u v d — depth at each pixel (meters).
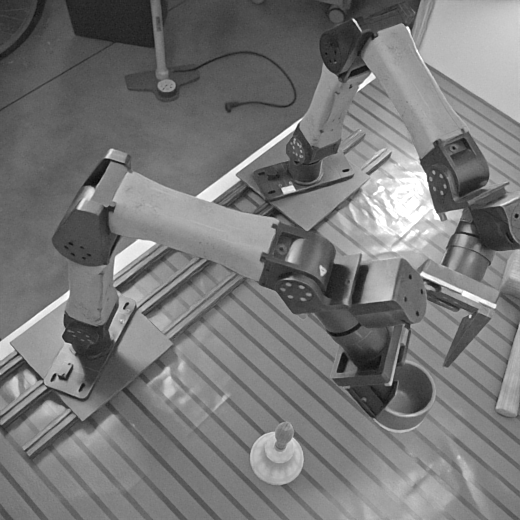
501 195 0.865
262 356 1.149
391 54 0.886
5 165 2.356
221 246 0.710
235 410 1.097
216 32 2.781
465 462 1.075
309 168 1.263
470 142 0.868
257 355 1.150
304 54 2.744
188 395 1.105
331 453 1.070
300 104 2.597
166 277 1.218
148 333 1.129
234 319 1.182
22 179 2.329
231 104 2.552
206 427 1.079
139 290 1.201
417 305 0.731
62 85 2.572
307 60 2.727
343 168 1.330
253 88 2.626
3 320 2.048
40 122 2.468
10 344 1.107
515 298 1.241
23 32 2.518
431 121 0.869
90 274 0.845
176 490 1.025
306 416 1.099
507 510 1.040
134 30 2.634
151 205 0.714
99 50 2.683
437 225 1.316
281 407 1.104
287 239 0.724
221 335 1.165
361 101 1.480
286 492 1.034
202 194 1.324
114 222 0.720
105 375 1.086
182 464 1.046
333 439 1.082
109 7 2.557
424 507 1.035
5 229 2.218
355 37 0.897
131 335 1.126
